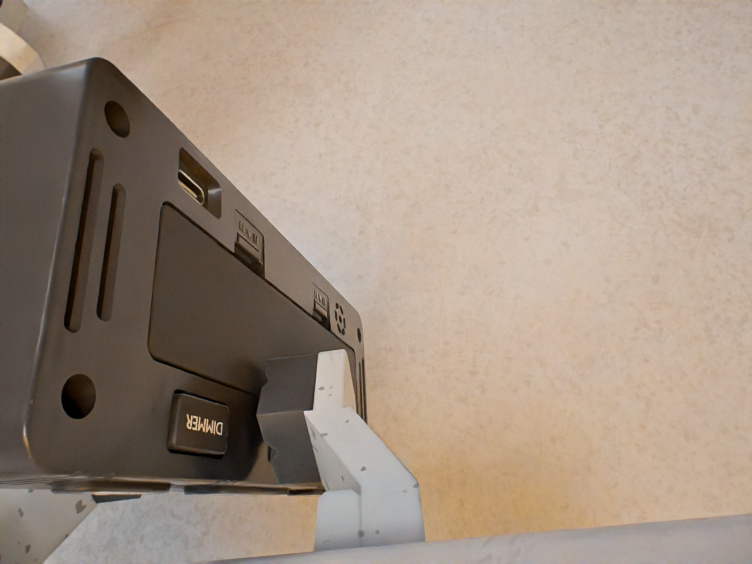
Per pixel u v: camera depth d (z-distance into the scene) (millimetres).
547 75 280
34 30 333
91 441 65
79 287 67
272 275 121
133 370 73
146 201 81
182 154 95
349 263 261
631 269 244
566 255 249
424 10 302
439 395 236
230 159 287
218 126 295
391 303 252
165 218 85
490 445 228
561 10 291
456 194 265
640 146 262
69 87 74
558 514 217
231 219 106
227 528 230
